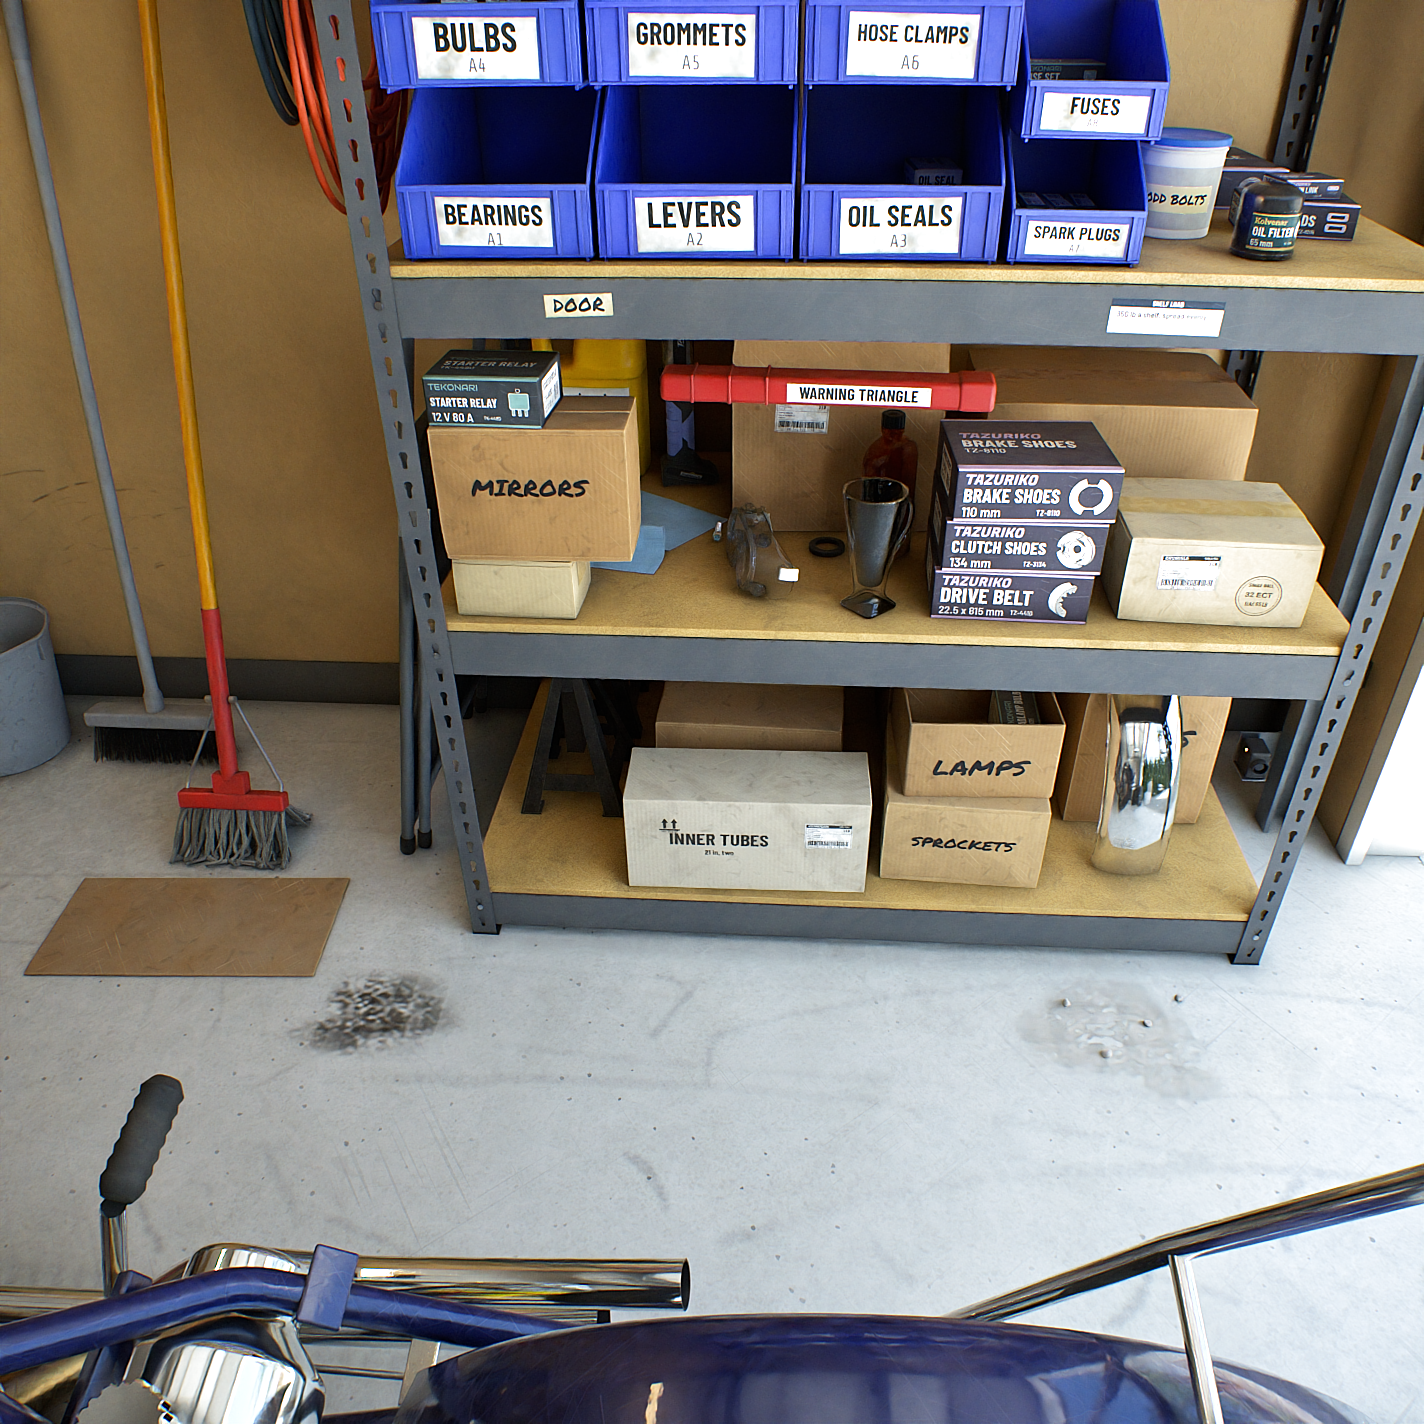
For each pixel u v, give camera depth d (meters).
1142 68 1.186
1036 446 1.426
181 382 1.739
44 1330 0.633
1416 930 1.791
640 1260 0.999
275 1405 0.684
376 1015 1.676
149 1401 0.621
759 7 1.091
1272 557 1.410
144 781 2.148
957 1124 1.513
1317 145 1.660
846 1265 1.353
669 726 1.826
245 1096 1.558
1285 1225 0.543
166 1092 0.872
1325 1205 0.522
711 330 1.257
